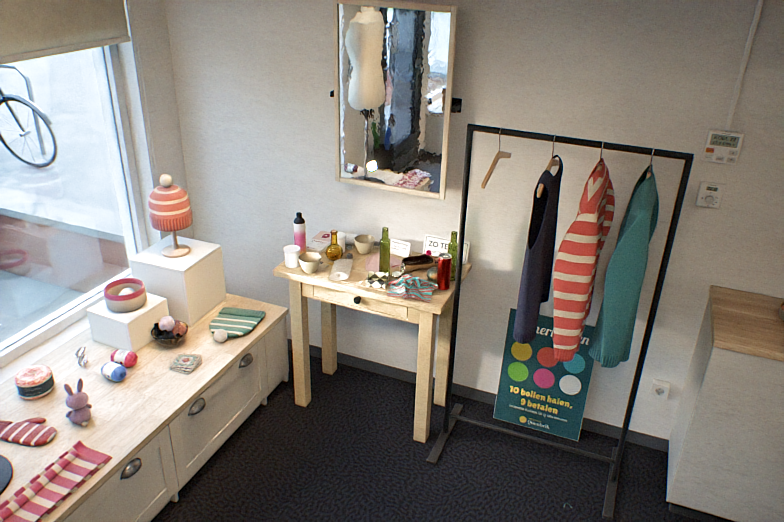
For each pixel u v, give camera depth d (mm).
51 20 2541
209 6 3025
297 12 2876
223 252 3618
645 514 2748
